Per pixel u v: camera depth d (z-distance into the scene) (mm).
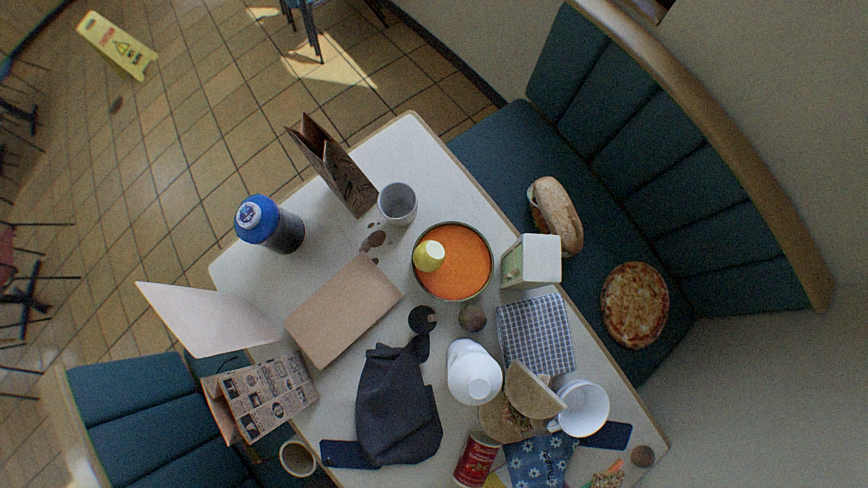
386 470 595
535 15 932
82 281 1443
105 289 1431
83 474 408
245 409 403
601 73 745
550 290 673
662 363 923
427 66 1674
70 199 1580
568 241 881
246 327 542
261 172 1556
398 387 615
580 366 637
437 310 668
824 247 490
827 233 470
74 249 1495
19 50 2089
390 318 666
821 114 375
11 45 1950
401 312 668
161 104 1707
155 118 1682
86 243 1500
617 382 625
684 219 784
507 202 1017
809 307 530
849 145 350
